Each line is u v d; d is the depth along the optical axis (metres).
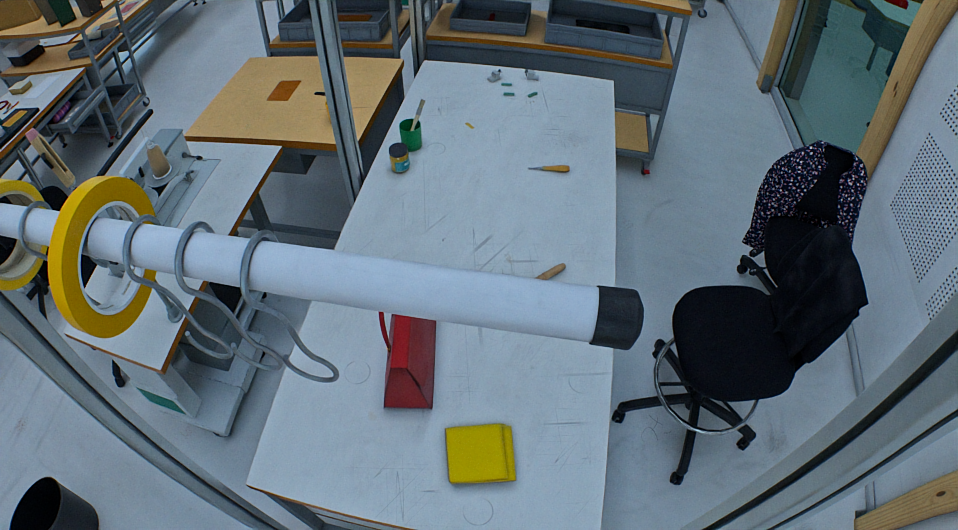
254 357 2.146
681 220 2.873
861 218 2.367
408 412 1.369
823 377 2.249
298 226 2.558
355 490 1.230
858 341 2.266
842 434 0.361
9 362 2.125
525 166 1.972
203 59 4.055
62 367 0.596
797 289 1.585
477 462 1.249
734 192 3.037
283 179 3.028
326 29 1.428
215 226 1.741
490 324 0.263
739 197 3.011
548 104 2.230
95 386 0.681
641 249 2.734
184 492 1.856
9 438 1.855
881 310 2.079
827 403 2.159
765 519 0.461
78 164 3.218
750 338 1.690
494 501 1.226
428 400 1.337
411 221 1.790
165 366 1.409
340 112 1.670
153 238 0.277
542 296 0.257
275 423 1.330
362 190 1.881
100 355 2.228
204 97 3.643
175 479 0.973
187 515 1.792
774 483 0.466
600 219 1.812
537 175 1.943
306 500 1.204
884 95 1.961
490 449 1.270
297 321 2.421
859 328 2.276
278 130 2.110
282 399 1.375
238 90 2.327
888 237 2.073
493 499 1.229
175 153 1.714
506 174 1.942
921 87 1.720
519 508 1.215
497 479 1.231
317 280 0.266
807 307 1.526
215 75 3.849
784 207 2.167
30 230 0.289
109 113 3.201
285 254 0.271
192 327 1.843
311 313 1.553
